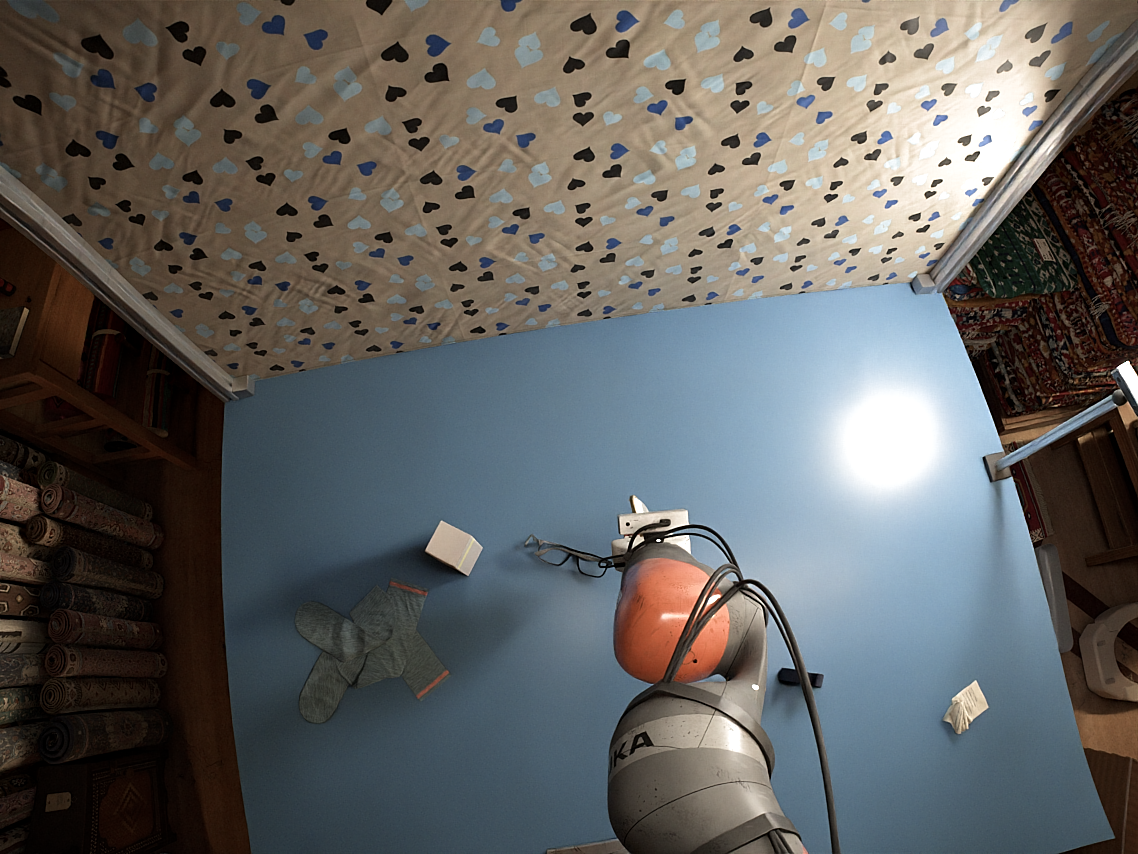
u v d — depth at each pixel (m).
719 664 0.603
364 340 1.208
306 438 1.217
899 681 1.033
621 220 0.999
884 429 1.208
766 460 1.189
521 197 0.906
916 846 0.918
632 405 1.232
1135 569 1.878
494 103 0.725
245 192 0.765
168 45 0.520
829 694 1.032
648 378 1.252
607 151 0.842
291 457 1.203
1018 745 0.971
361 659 1.062
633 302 1.256
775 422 1.216
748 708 0.486
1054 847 0.899
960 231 1.146
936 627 1.065
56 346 1.354
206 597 1.913
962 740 0.984
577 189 0.910
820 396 1.234
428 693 1.043
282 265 0.935
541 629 1.085
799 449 1.196
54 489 1.468
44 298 1.305
